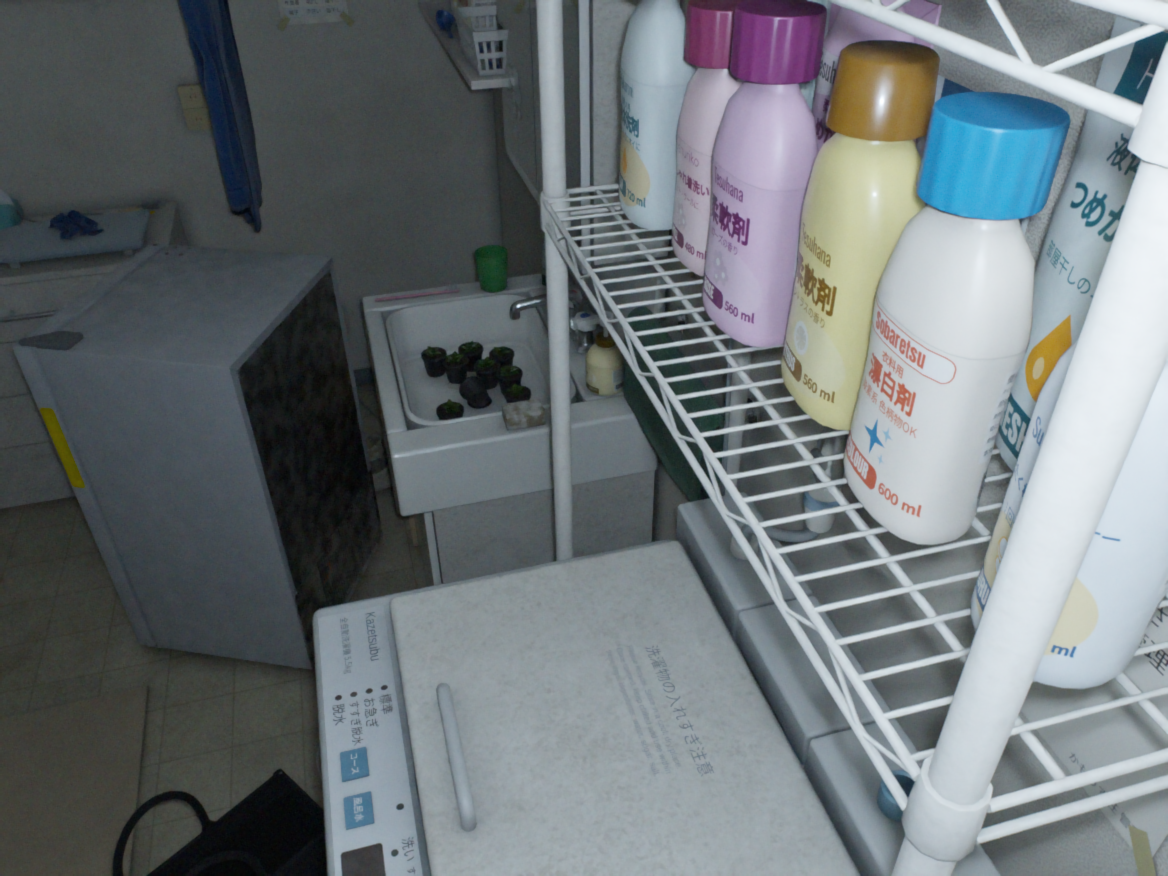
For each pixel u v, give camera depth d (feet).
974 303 1.485
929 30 1.062
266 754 6.683
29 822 6.232
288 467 6.505
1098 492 0.989
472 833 2.736
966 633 2.893
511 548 5.842
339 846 2.793
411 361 6.779
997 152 1.372
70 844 6.102
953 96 1.487
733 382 3.894
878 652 3.462
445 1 8.364
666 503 5.784
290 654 7.170
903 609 3.236
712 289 2.430
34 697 7.114
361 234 9.654
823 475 1.970
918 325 1.571
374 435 9.412
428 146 9.325
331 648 3.418
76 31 7.964
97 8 7.911
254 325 6.029
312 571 7.049
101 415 6.047
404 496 5.364
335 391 7.148
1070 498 0.999
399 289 10.118
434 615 3.436
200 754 6.688
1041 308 1.812
